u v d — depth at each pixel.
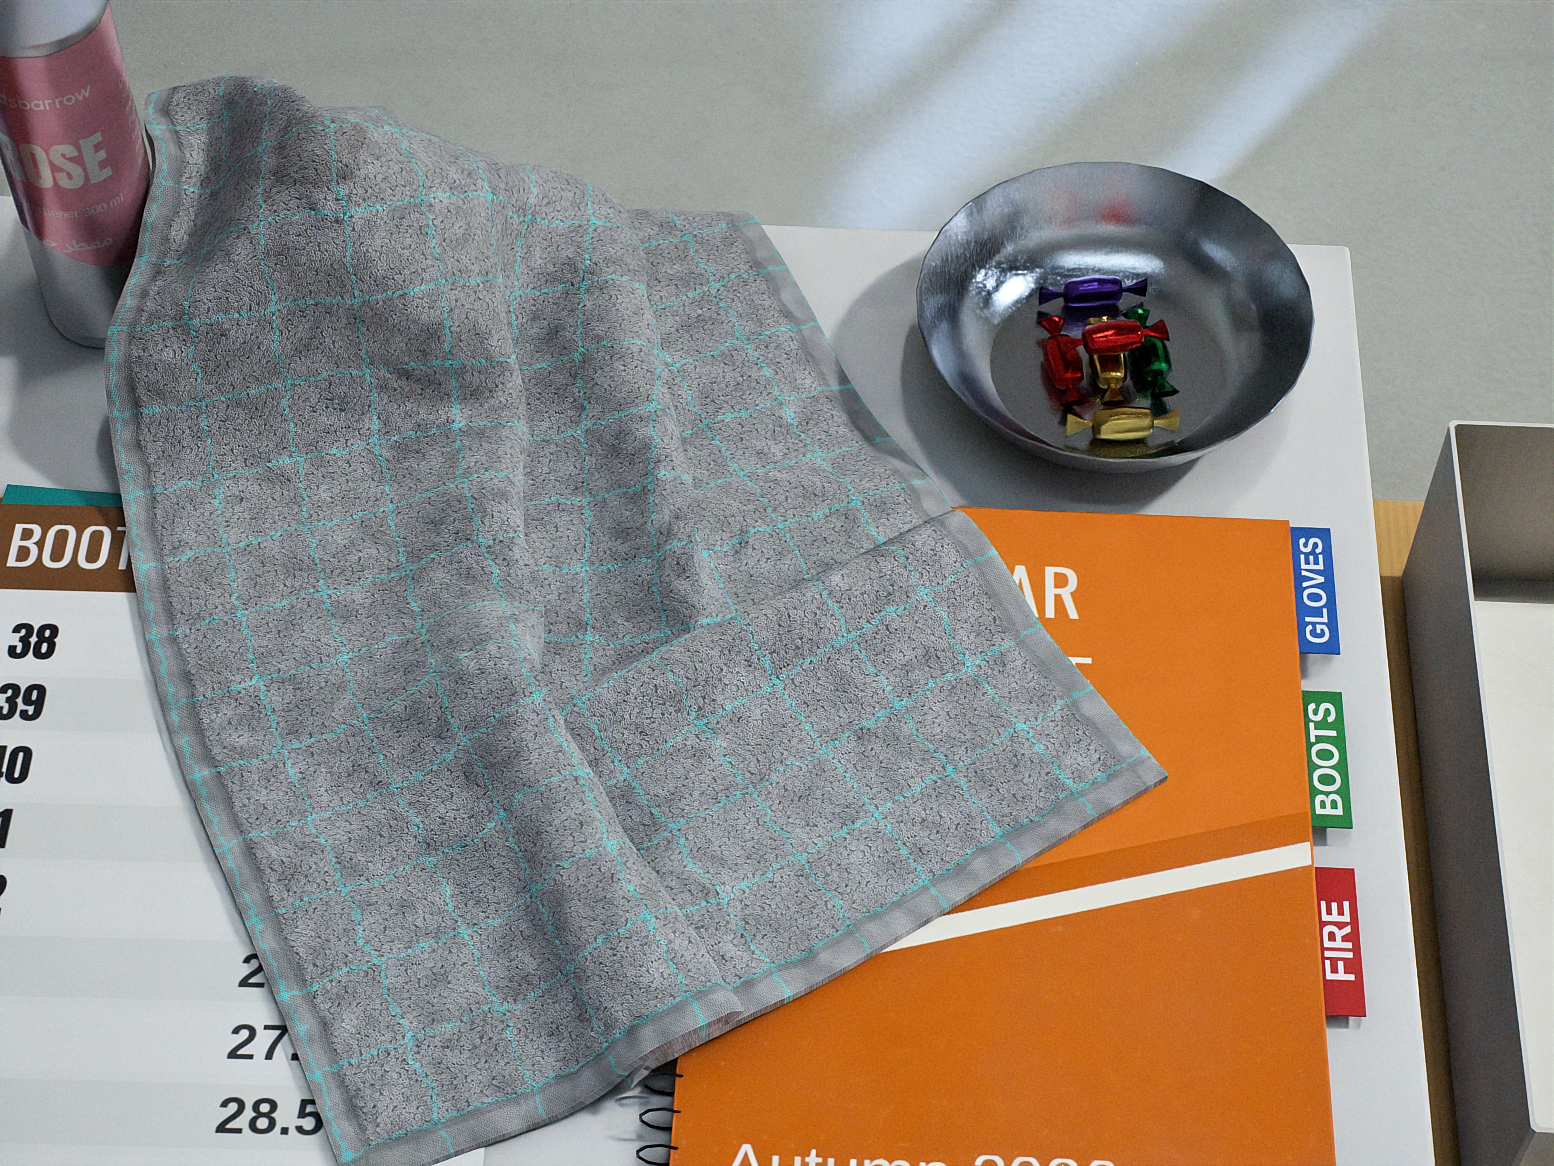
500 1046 0.935
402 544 1.052
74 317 1.104
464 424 1.078
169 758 1.005
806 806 0.975
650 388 1.070
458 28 2.252
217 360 1.052
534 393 1.095
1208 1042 0.929
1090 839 0.973
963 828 0.970
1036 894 0.960
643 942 0.931
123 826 0.989
